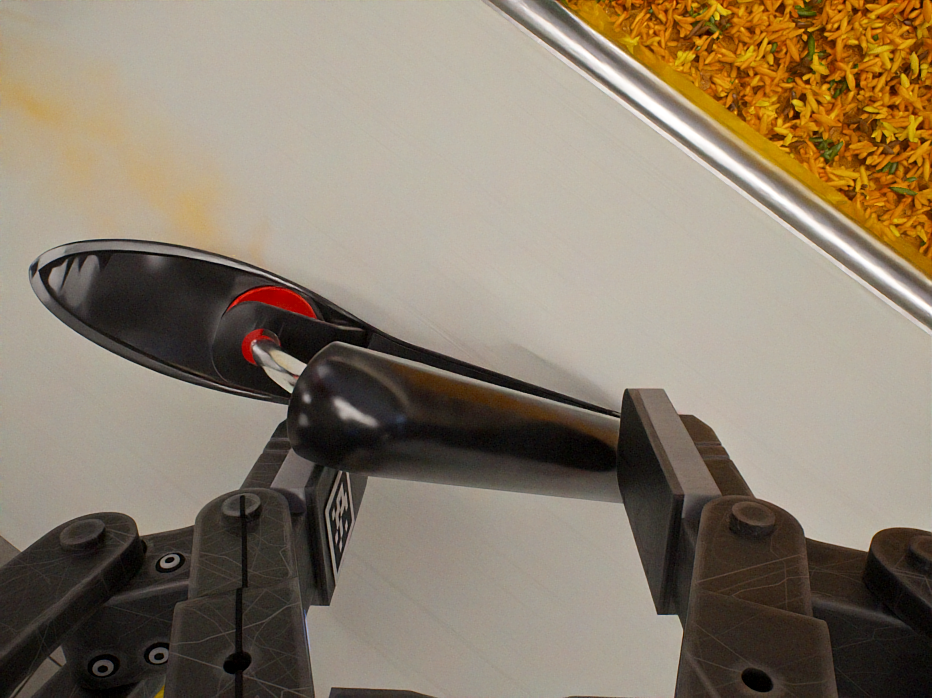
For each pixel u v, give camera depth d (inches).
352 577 7.55
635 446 4.53
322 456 3.70
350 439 3.61
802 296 7.33
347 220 7.51
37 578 3.00
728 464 4.12
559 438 4.69
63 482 7.67
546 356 7.44
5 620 2.77
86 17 7.61
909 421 7.29
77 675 3.30
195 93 7.57
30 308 7.67
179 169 7.59
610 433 5.22
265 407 7.57
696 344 7.38
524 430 4.43
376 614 7.54
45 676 44.57
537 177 7.43
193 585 2.94
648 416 4.40
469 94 7.45
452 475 4.16
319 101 7.52
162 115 7.59
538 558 7.46
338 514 4.21
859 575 3.19
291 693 2.18
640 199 7.39
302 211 7.53
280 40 7.53
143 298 6.09
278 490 3.72
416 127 7.48
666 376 7.39
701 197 7.36
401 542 7.52
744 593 2.83
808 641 2.34
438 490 7.50
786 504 7.35
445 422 3.92
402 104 7.48
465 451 4.07
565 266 7.42
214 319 6.42
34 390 7.67
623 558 7.43
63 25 7.62
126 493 7.64
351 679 7.56
